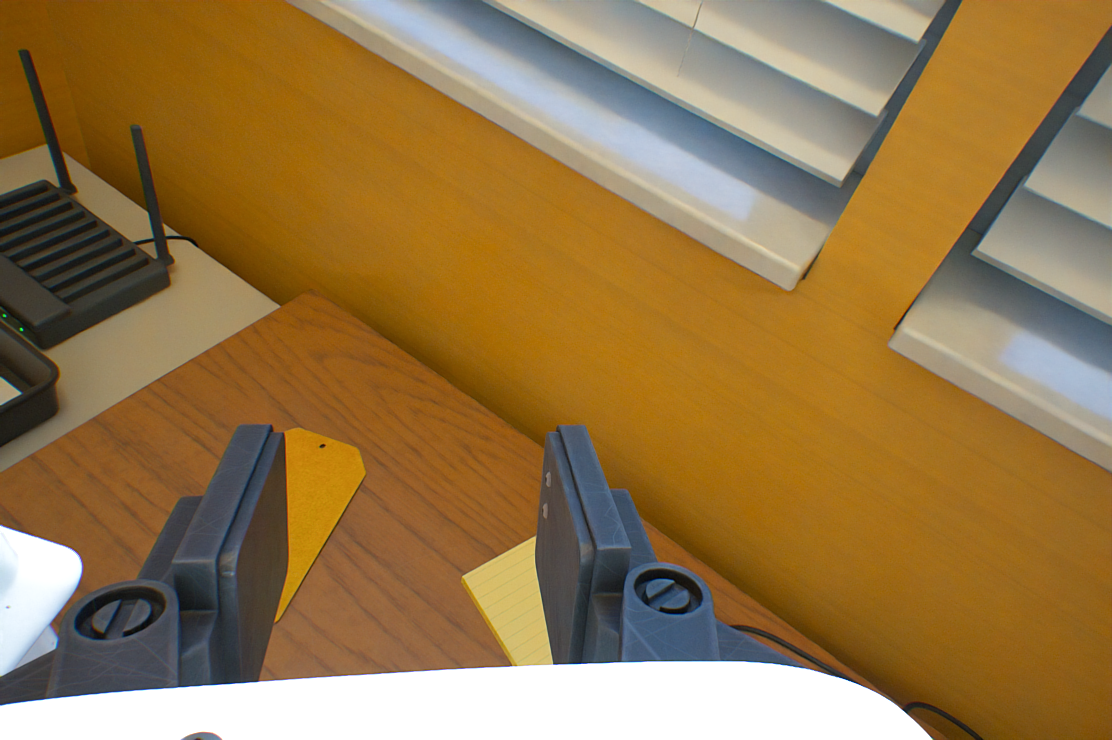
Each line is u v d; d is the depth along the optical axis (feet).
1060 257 1.481
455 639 1.834
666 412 2.109
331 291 2.754
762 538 2.153
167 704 0.220
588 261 1.982
